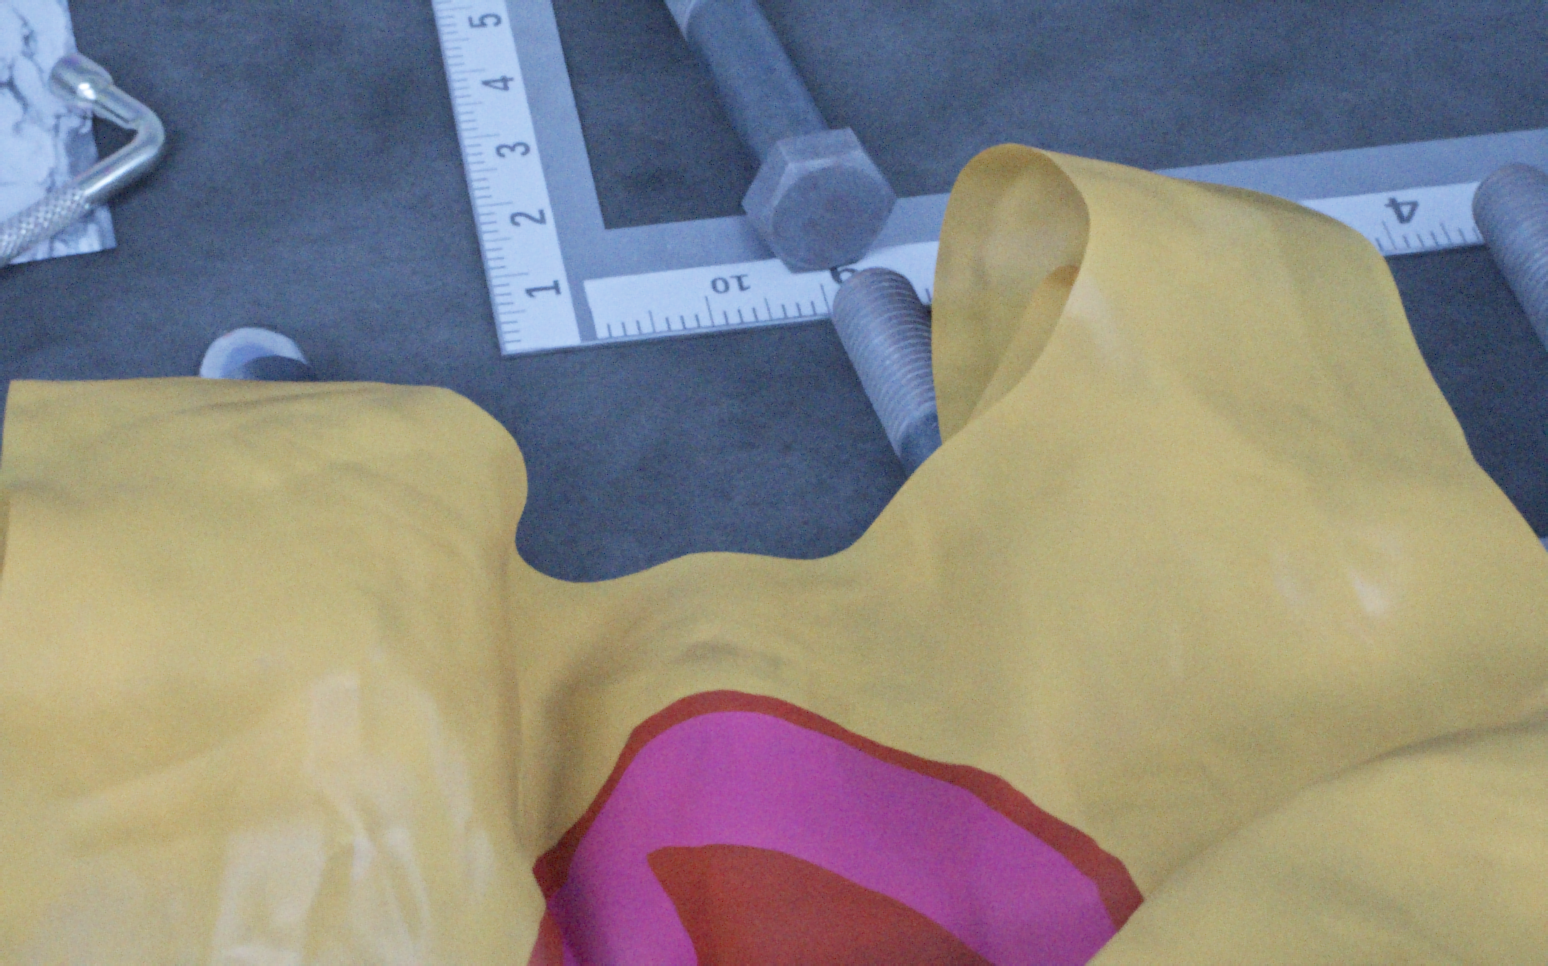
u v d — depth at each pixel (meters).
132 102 0.861
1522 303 0.811
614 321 0.818
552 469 0.787
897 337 0.787
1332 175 0.855
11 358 0.812
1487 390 0.806
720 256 0.834
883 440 0.794
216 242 0.841
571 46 0.894
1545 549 0.728
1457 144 0.864
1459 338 0.818
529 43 0.891
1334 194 0.851
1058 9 0.905
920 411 0.771
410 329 0.819
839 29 0.899
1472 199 0.832
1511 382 0.807
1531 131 0.867
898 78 0.885
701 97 0.879
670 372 0.809
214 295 0.827
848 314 0.802
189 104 0.877
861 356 0.794
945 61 0.890
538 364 0.811
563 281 0.828
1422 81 0.884
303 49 0.893
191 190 0.854
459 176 0.858
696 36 0.869
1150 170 0.860
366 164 0.861
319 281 0.831
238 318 0.822
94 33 0.897
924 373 0.779
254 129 0.870
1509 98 0.880
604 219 0.847
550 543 0.771
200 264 0.835
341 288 0.829
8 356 0.813
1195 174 0.856
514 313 0.820
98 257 0.837
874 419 0.799
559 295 0.824
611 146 0.866
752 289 0.826
